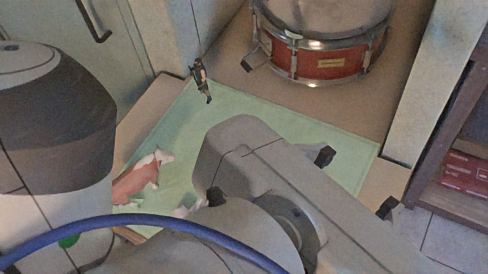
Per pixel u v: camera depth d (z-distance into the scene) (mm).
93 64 1090
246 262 226
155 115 868
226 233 235
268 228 247
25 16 1067
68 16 961
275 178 325
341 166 777
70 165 195
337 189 333
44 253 207
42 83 190
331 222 308
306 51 819
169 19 793
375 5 835
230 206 258
